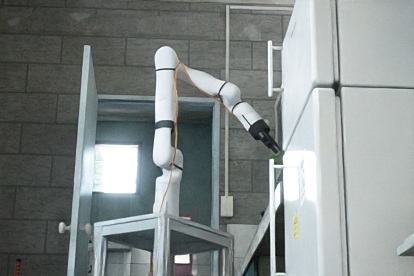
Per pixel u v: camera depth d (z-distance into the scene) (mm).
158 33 4961
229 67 4907
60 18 4963
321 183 1667
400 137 1711
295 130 1986
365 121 1720
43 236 4496
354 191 1665
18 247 4468
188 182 6149
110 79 4841
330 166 1681
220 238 2953
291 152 2045
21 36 4910
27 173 4616
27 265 4437
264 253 2975
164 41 4946
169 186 2959
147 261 5927
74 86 4814
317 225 1644
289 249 2032
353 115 1723
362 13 1809
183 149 6239
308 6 1835
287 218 2085
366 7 1815
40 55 4873
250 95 4851
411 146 1705
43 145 4677
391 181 1676
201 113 6197
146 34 4955
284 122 2198
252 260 3117
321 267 1609
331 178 1672
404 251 1321
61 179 4614
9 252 4458
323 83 1752
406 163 1692
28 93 4786
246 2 5041
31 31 4924
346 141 1702
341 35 1787
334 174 1675
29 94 4783
